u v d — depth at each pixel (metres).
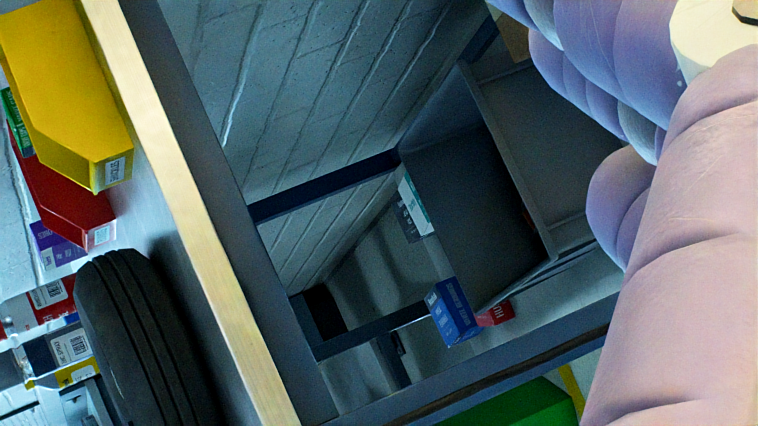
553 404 3.002
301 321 4.686
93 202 1.567
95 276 1.338
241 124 2.268
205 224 1.152
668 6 0.103
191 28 1.714
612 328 0.081
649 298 0.079
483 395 1.200
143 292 1.316
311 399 1.171
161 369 1.288
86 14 1.176
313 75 2.175
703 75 0.093
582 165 1.841
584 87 0.148
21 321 2.244
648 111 0.109
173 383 1.288
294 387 1.171
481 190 2.210
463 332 2.620
